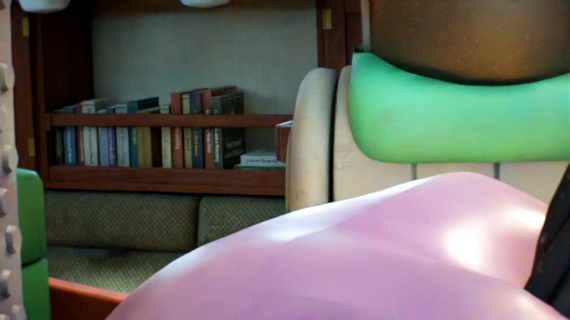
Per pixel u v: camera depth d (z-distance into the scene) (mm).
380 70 494
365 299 109
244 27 3440
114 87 3632
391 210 136
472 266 133
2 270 136
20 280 141
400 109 481
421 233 133
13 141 140
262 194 3204
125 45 3600
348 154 493
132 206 3308
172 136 3322
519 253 138
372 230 129
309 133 499
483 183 144
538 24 475
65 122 3391
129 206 3311
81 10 3555
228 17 3456
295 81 3400
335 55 3073
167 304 118
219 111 3256
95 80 3656
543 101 474
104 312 604
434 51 484
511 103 476
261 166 3245
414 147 483
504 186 147
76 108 3422
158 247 3296
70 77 3513
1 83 136
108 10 3608
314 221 130
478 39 476
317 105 506
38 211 553
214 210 3224
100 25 3625
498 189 144
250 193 3215
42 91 3398
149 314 119
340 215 133
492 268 135
